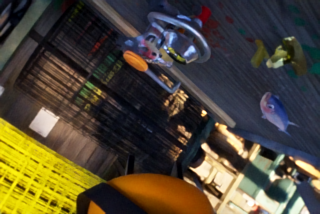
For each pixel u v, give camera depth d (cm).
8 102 249.7
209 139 328.8
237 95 59.2
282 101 46.1
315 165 58.5
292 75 35.8
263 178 354.1
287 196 374.1
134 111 89.7
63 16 67.2
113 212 10.4
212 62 51.5
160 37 37.6
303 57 30.0
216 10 34.5
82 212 13.9
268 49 34.6
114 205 10.8
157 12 35.9
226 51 43.3
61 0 238.9
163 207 11.3
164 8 39.3
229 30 36.9
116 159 298.0
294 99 42.2
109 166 298.5
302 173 431.6
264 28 31.1
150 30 38.9
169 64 34.7
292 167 444.4
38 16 71.4
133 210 10.4
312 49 28.0
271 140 73.4
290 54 30.2
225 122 82.4
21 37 70.5
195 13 34.6
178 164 16.2
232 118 81.2
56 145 276.7
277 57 32.1
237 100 62.3
